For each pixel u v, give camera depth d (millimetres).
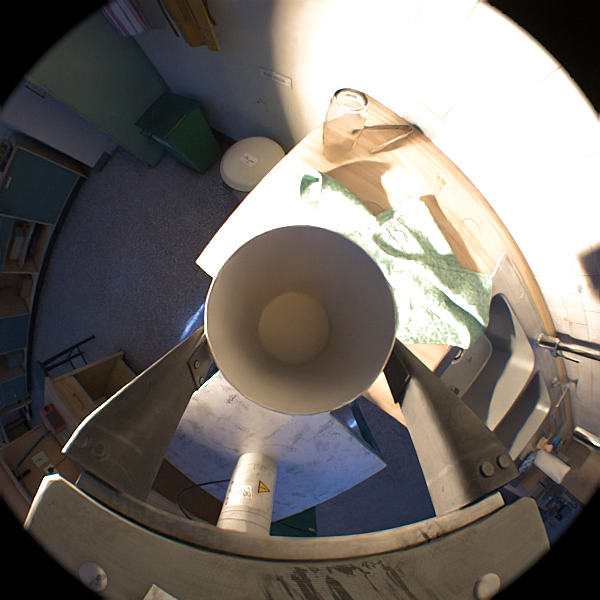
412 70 222
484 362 622
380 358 84
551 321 396
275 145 775
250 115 761
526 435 465
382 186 379
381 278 88
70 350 1071
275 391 96
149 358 1358
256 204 385
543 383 422
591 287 193
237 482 301
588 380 280
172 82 698
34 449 455
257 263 108
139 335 1345
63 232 1280
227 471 393
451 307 379
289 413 74
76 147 840
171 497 1029
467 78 161
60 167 875
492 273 389
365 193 381
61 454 619
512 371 486
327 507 1471
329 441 381
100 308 1334
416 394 61
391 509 1484
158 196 1261
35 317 1362
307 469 389
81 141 844
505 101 143
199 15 185
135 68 487
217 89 647
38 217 927
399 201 381
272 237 93
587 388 291
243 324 132
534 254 341
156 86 698
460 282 373
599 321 191
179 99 714
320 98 465
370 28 174
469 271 384
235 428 381
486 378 577
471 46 97
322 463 387
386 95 325
